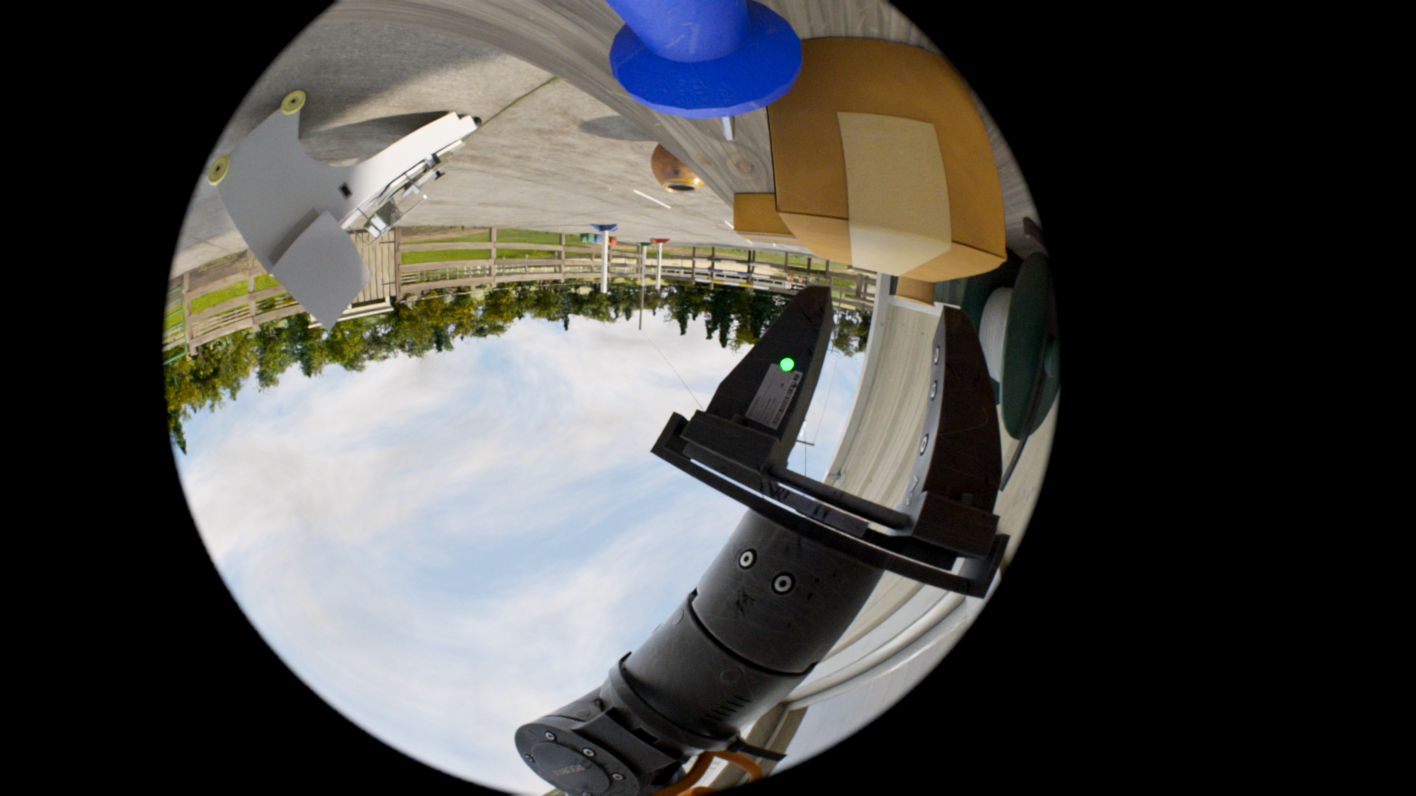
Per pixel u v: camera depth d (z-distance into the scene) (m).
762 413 0.092
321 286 0.715
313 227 0.611
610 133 1.552
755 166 0.230
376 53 0.344
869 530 0.056
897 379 0.747
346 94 0.477
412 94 0.737
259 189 0.326
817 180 0.076
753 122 0.146
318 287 0.703
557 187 2.901
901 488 0.486
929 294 0.175
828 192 0.074
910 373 0.626
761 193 0.311
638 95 0.069
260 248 0.435
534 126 1.398
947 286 0.381
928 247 0.053
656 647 0.056
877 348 0.921
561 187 2.908
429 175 1.101
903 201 0.052
